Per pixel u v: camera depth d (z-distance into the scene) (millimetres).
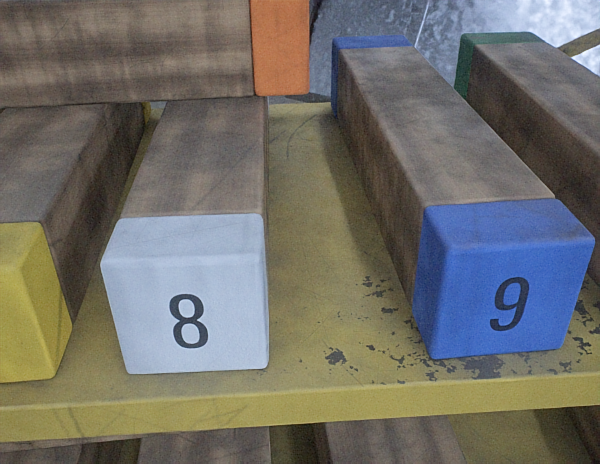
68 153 431
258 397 352
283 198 549
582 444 782
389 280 442
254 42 498
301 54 506
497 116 603
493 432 799
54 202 376
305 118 714
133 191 381
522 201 364
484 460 763
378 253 472
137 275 319
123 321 337
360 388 355
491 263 330
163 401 349
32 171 407
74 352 381
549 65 594
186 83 510
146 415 354
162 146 439
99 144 487
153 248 325
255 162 415
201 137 452
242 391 352
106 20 475
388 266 457
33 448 619
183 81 509
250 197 373
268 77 515
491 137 447
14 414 346
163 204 366
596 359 371
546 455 768
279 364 370
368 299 423
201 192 379
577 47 747
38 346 344
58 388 356
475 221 345
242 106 507
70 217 404
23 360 348
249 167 408
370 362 371
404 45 664
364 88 543
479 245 325
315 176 586
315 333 394
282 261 464
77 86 502
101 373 366
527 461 761
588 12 1114
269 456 613
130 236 335
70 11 469
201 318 339
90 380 361
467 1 1225
